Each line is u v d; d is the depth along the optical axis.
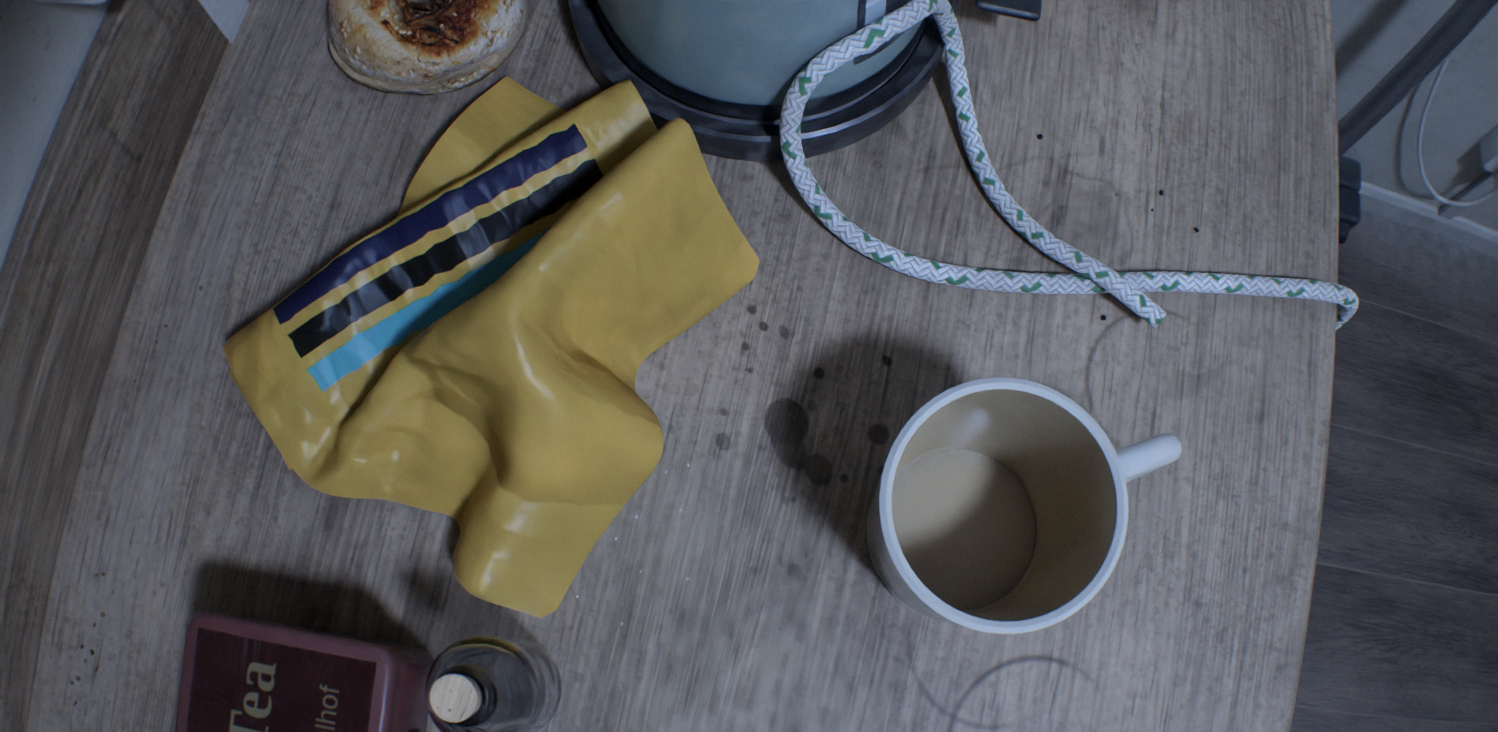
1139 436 0.446
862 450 0.445
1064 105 0.484
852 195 0.473
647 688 0.422
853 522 0.438
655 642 0.426
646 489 0.441
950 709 0.419
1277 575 0.430
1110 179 0.475
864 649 0.425
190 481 0.442
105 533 0.436
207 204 0.474
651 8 0.408
